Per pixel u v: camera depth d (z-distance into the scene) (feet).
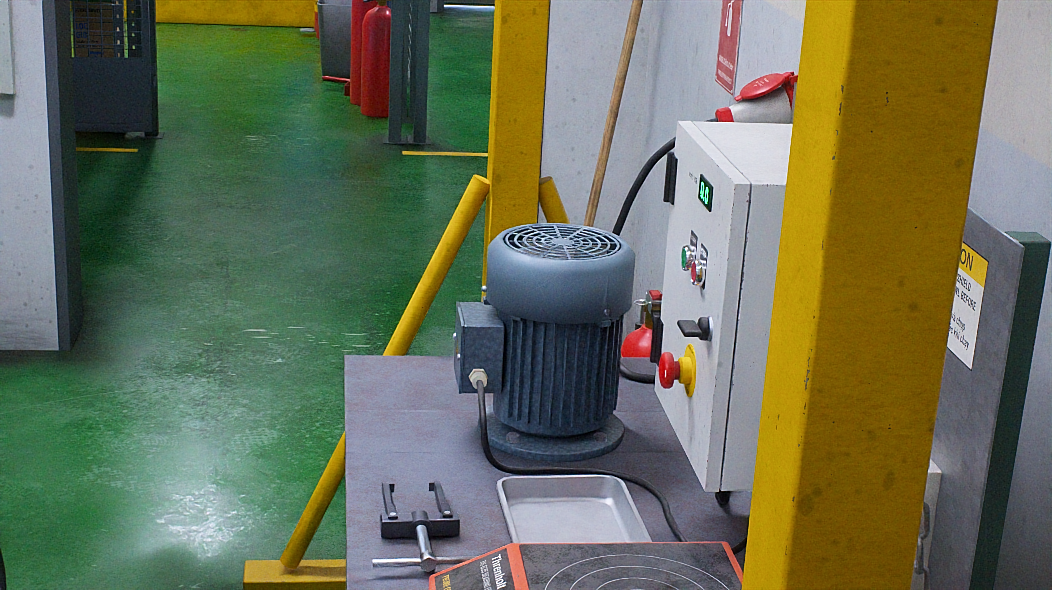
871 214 2.732
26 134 12.253
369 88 21.611
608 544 5.366
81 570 9.488
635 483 6.526
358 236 16.326
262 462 11.051
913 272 2.777
